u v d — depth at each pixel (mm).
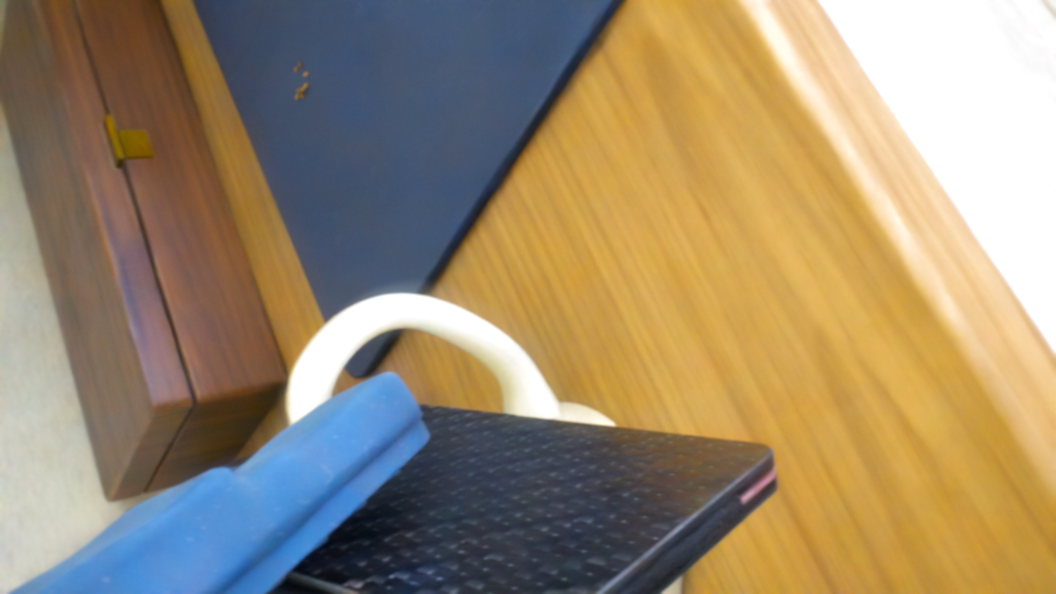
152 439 437
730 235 227
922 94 261
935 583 196
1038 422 180
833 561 216
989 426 183
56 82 463
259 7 406
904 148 210
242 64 428
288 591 120
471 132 296
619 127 251
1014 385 183
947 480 191
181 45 500
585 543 115
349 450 122
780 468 224
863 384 203
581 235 269
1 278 569
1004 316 194
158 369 417
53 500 520
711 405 239
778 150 213
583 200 266
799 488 220
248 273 461
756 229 220
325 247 386
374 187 348
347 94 355
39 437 533
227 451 497
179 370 421
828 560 217
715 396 237
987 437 183
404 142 328
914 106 255
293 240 410
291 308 433
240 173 459
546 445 149
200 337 433
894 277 194
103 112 465
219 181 478
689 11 228
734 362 231
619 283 259
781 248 216
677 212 239
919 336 192
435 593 109
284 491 111
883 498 203
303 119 387
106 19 492
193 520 100
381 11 328
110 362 452
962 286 192
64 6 484
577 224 270
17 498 512
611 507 123
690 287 239
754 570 235
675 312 244
